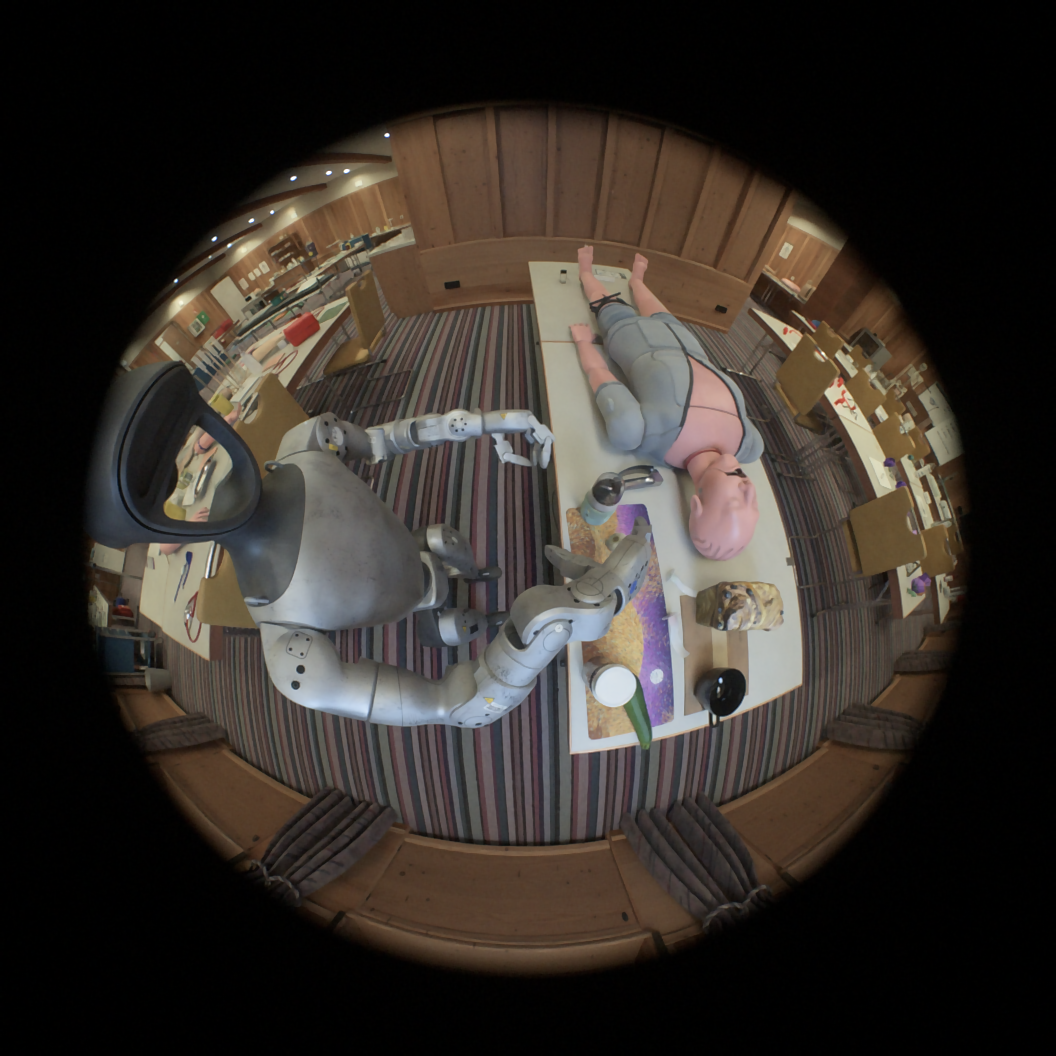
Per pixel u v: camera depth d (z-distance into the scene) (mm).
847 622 1078
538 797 936
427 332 2004
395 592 315
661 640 498
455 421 377
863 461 673
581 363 723
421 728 1059
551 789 950
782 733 912
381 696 188
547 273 1067
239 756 843
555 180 833
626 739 437
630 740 436
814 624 1114
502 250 1514
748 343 2092
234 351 3032
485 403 1637
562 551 331
